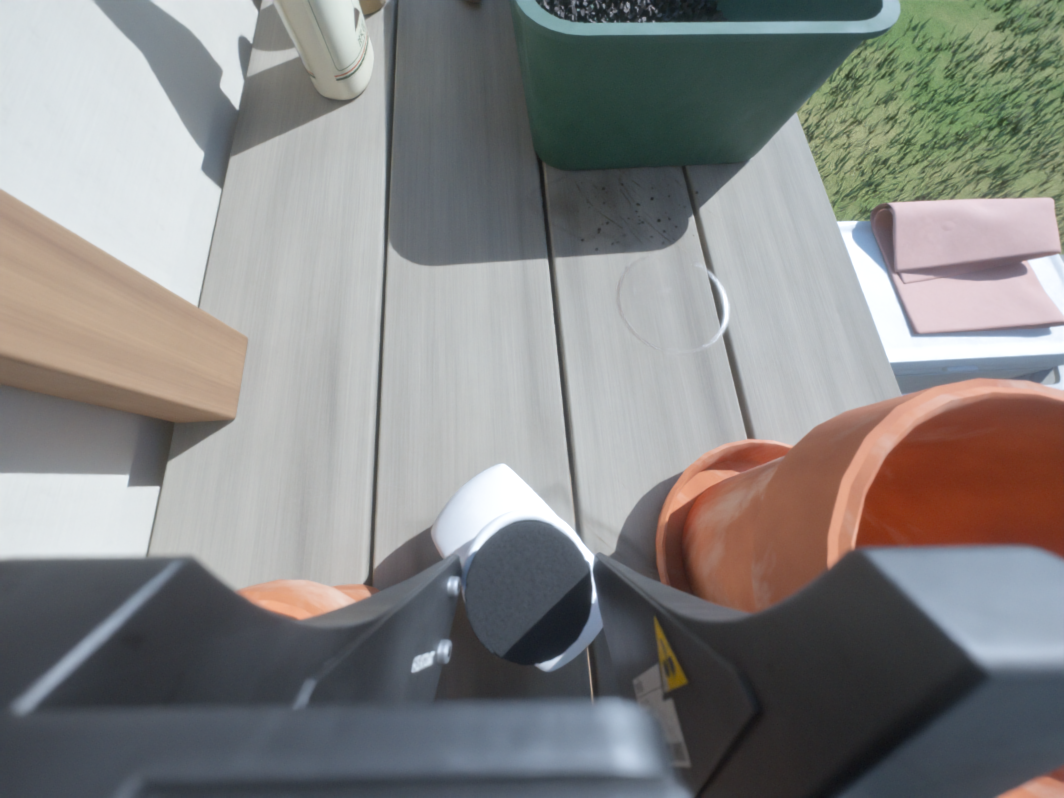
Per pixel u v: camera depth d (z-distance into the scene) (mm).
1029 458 137
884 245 931
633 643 90
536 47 229
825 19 269
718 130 291
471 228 295
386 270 281
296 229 285
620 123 274
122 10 233
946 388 116
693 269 297
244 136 307
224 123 323
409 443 243
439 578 104
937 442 149
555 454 247
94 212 209
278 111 317
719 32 214
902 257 901
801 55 239
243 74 351
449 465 241
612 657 110
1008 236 879
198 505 225
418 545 226
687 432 258
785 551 114
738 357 277
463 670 209
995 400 116
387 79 337
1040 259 957
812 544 105
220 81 310
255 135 308
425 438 245
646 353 273
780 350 281
